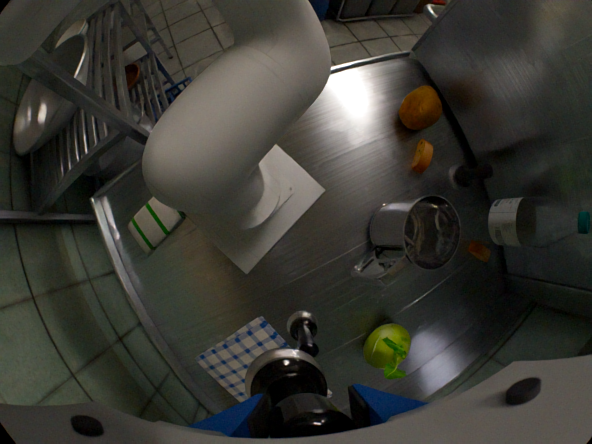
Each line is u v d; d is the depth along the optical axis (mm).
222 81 122
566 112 161
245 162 148
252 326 412
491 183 429
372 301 437
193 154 124
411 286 445
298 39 124
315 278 427
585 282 190
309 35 124
